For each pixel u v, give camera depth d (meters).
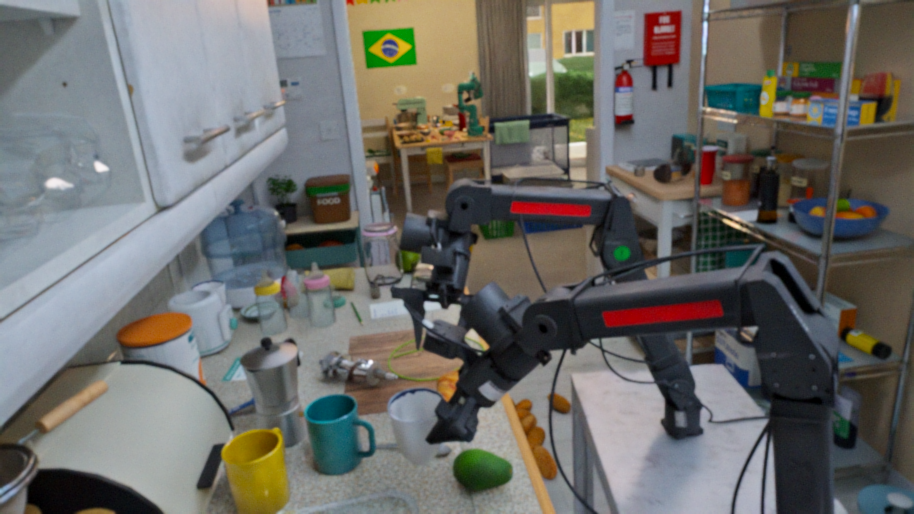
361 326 1.464
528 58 7.280
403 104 6.485
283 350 1.007
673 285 0.619
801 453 0.586
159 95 0.741
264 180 2.986
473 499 0.869
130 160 0.700
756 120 2.571
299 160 2.978
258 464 0.834
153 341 1.076
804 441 0.581
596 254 0.944
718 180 2.651
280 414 1.010
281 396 0.998
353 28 7.001
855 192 2.066
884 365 1.883
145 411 0.899
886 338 2.002
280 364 0.976
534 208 0.942
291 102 2.892
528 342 0.713
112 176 0.703
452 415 0.757
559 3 7.264
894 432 1.966
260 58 1.410
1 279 0.467
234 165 1.086
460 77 7.310
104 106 0.680
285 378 0.992
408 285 1.703
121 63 0.689
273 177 2.987
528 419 2.453
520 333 0.715
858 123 1.673
